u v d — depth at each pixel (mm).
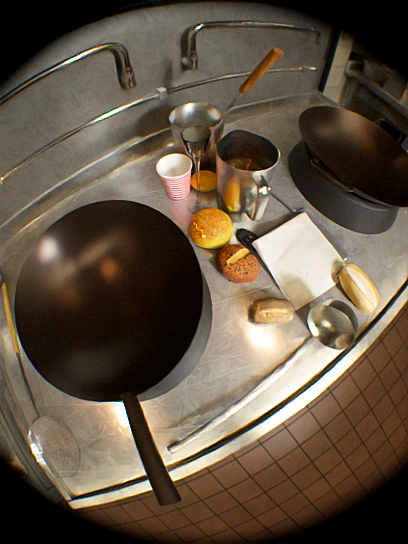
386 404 1053
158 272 464
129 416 304
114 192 614
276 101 815
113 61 409
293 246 538
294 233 550
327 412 1073
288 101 841
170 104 634
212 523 819
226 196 499
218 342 478
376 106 928
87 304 467
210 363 463
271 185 619
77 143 570
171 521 821
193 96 647
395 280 521
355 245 556
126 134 649
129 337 440
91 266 481
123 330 451
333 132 611
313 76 758
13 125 384
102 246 479
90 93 458
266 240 527
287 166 647
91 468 365
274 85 741
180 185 542
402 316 1252
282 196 606
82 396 324
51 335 402
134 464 378
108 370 389
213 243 520
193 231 523
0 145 399
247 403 433
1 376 411
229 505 876
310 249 536
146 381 349
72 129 506
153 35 388
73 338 424
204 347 468
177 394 440
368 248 554
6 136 393
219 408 430
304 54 624
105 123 571
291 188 616
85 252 474
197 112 546
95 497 319
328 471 928
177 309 421
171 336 402
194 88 619
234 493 910
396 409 1031
